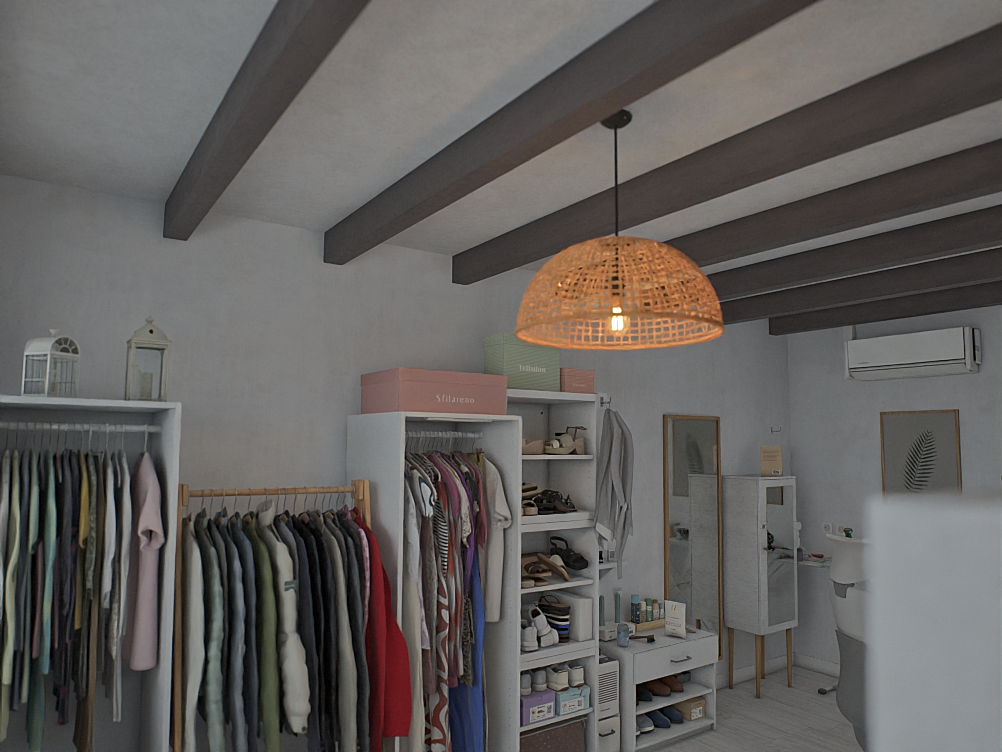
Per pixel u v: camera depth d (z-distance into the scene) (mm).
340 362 3254
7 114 2056
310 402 3158
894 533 479
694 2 1420
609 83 1628
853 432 4865
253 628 2268
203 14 1574
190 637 2259
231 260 2998
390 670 2605
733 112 2031
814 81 1845
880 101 1786
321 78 1862
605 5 1537
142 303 2784
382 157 2387
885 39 1641
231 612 2336
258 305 3052
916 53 1696
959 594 442
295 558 2424
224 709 2201
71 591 2112
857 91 1840
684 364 4637
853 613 2873
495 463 3198
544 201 2811
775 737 3831
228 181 2223
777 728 3955
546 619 3481
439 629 2810
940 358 4231
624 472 3440
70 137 2221
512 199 2792
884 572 483
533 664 3211
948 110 1688
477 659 2876
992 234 2765
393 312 3429
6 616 2012
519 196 2757
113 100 1978
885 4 1507
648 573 4315
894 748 469
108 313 2711
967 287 4075
